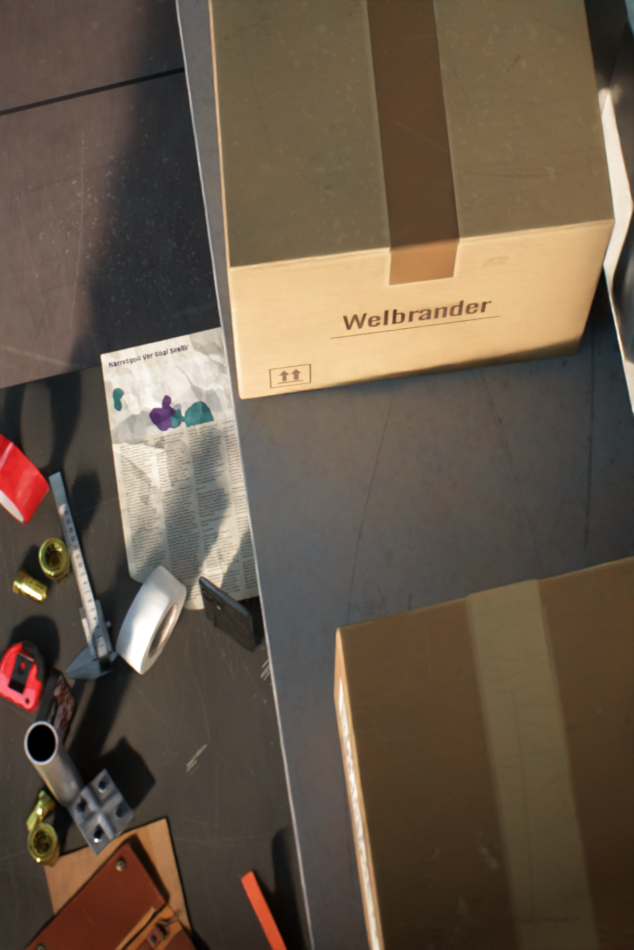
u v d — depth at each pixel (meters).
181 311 3.499
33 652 2.342
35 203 3.566
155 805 2.315
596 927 1.090
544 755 1.121
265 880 2.286
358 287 1.219
